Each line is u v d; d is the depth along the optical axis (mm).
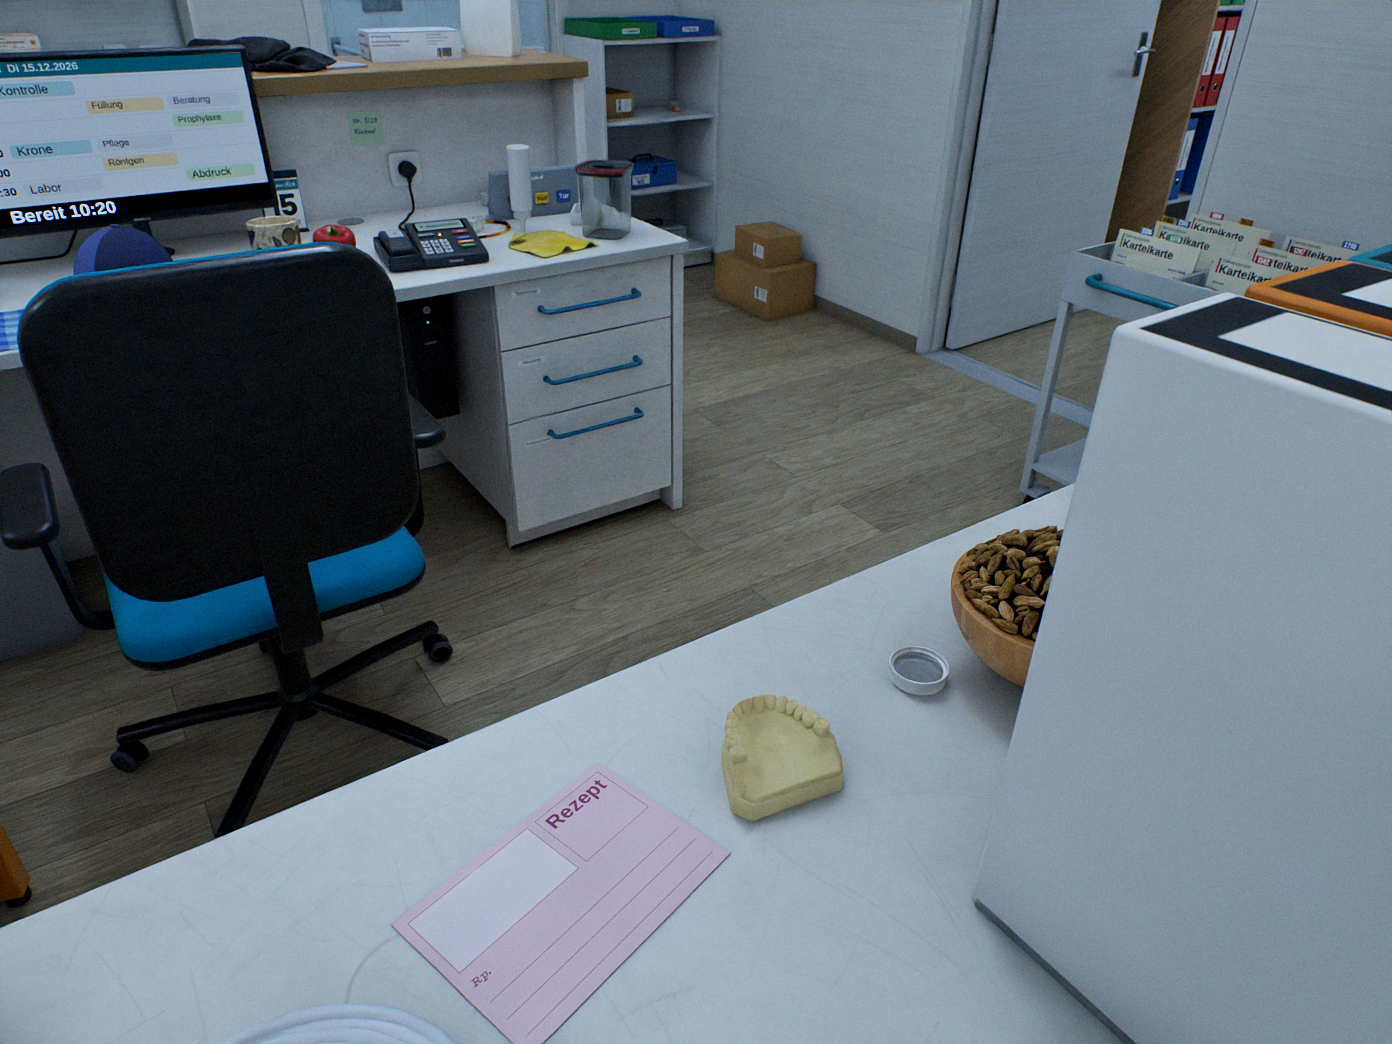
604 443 2362
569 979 458
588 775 571
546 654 2064
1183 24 3653
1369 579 291
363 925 483
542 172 2335
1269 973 362
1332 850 326
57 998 448
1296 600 311
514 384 2145
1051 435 3034
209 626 1403
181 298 1092
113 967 461
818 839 534
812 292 4014
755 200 4197
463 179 2477
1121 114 3644
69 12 3091
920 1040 436
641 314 2256
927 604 727
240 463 1238
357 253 1188
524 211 2204
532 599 2236
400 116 2322
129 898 495
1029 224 3597
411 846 526
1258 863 352
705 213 4507
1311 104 2304
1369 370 303
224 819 1548
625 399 2339
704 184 4363
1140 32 3499
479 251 2017
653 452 2466
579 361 2216
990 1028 442
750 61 3964
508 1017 441
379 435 1331
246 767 1770
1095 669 388
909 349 3657
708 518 2564
